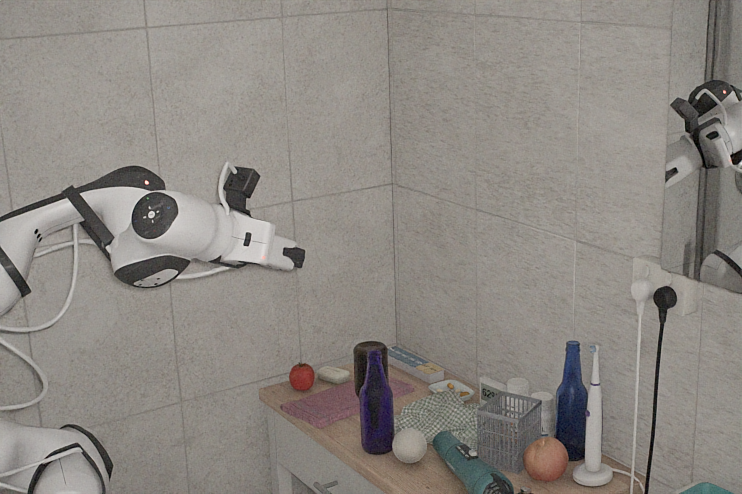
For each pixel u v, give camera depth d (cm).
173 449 231.7
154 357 224.3
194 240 149.4
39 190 203.1
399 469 198.0
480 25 209.6
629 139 181.4
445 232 232.8
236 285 231.1
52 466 156.4
